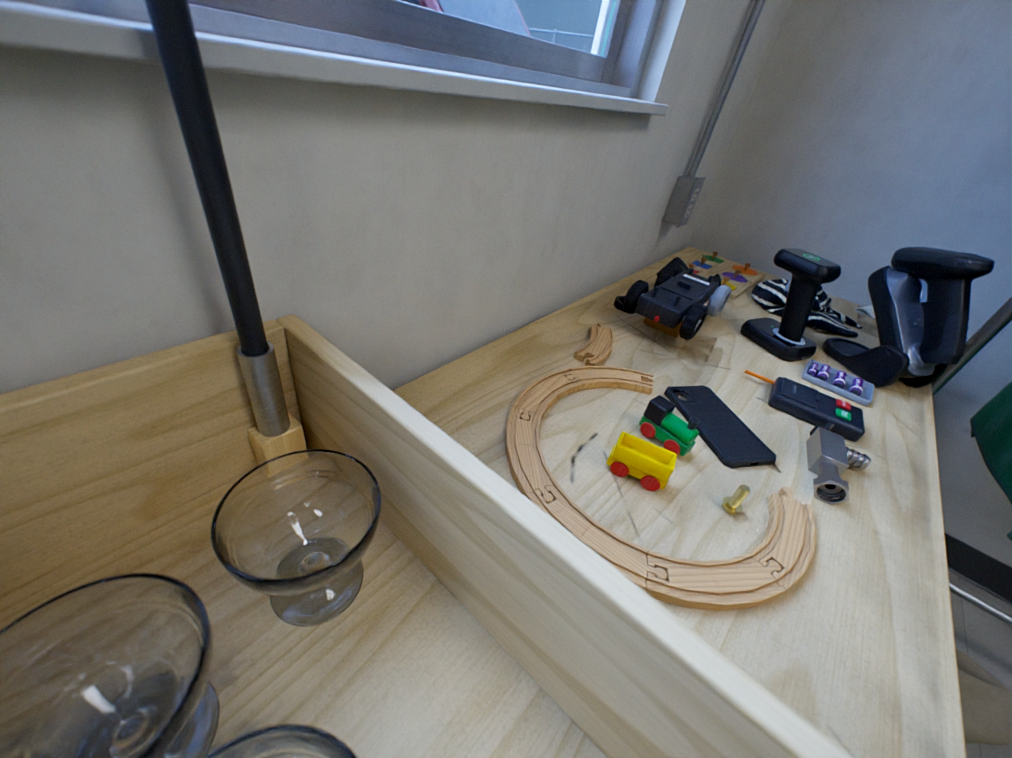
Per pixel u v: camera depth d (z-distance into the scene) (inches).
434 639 12.62
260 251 14.05
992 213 36.16
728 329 33.32
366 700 11.24
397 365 22.17
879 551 17.73
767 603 15.11
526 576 10.19
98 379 11.18
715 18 29.76
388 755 10.44
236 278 11.63
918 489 21.22
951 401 42.35
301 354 14.39
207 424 14.07
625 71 28.37
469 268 22.73
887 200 39.89
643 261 43.56
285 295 15.49
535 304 30.41
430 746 10.68
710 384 26.37
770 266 47.92
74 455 11.59
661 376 26.31
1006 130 34.14
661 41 27.41
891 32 36.03
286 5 13.84
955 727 12.83
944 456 44.35
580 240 30.80
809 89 40.49
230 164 12.24
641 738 9.57
